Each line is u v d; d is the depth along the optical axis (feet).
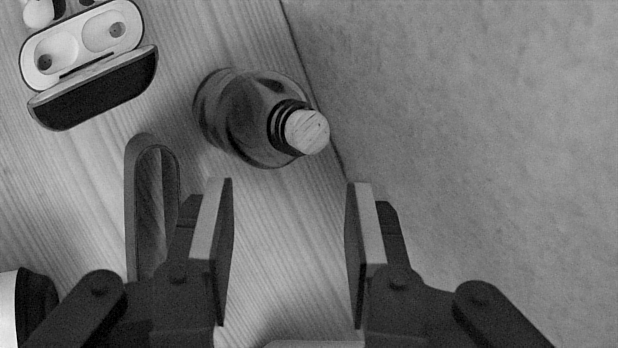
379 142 0.883
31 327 0.487
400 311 0.348
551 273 0.693
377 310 0.345
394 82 0.764
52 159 0.652
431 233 0.896
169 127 0.788
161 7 0.759
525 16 0.527
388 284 0.370
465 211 0.782
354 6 0.751
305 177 0.972
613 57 0.469
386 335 0.308
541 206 0.645
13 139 0.603
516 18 0.537
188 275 0.336
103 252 0.717
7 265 0.595
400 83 0.754
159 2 0.755
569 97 0.532
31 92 0.620
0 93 0.582
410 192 0.883
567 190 0.597
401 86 0.755
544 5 0.502
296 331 0.981
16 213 0.609
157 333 0.267
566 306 0.701
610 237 0.576
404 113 0.783
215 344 0.863
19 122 0.609
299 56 0.952
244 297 0.901
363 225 0.433
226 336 0.878
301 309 0.986
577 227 0.612
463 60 0.630
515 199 0.678
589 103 0.516
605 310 0.640
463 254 0.848
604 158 0.533
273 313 0.944
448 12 0.610
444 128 0.724
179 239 0.390
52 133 0.650
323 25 0.844
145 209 0.767
